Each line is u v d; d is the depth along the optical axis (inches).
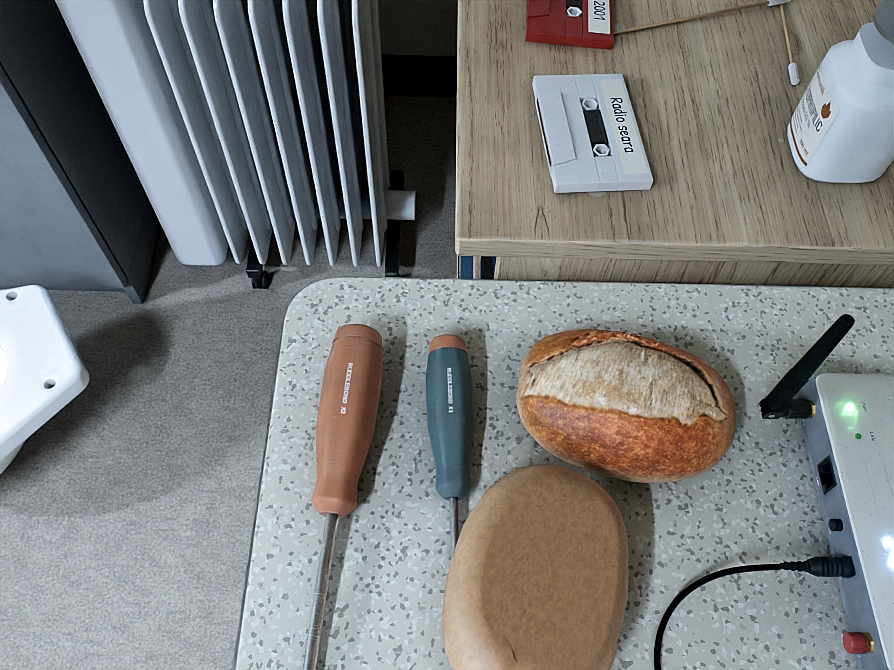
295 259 57.44
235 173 45.03
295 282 56.42
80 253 48.80
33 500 47.94
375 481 16.12
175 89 39.60
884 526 14.60
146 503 47.98
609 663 12.94
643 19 23.63
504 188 20.16
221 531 47.20
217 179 46.89
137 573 45.86
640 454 15.12
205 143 44.39
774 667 14.46
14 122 39.30
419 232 58.92
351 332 16.45
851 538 14.63
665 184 20.34
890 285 21.51
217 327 54.39
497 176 20.36
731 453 16.58
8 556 46.21
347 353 16.20
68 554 46.34
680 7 23.94
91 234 47.12
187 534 47.07
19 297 45.16
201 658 43.59
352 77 46.75
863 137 18.91
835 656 14.58
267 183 46.17
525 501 13.83
